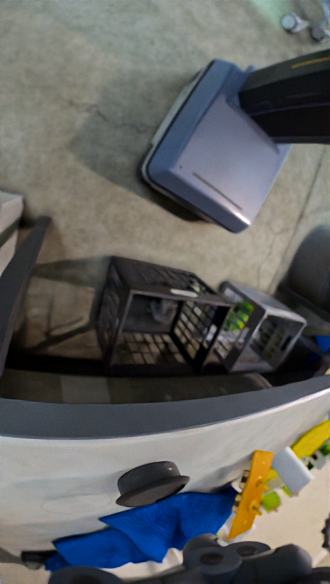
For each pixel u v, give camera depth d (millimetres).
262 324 1589
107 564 184
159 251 1049
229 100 602
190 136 628
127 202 902
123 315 720
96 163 790
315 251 1303
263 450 247
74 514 157
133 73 670
